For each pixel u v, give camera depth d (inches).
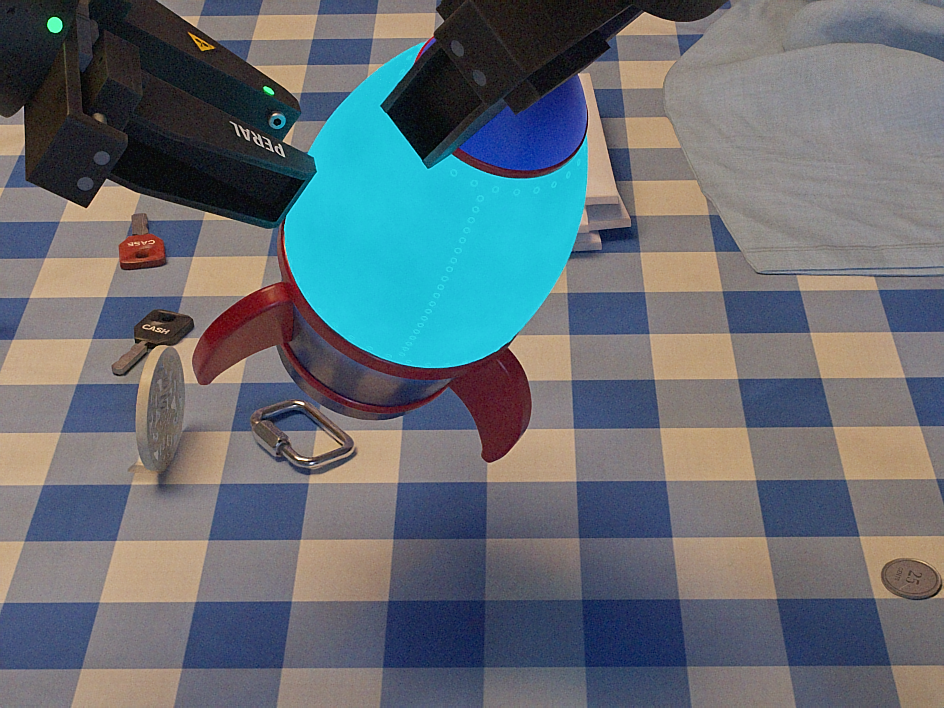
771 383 35.48
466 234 24.44
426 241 24.55
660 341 36.75
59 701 28.83
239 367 36.30
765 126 43.99
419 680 29.04
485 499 32.74
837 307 37.63
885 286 38.25
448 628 30.01
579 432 34.32
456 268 24.77
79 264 39.64
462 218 24.30
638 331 37.06
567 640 29.72
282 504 32.74
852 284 38.34
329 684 29.01
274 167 24.51
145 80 23.48
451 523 32.21
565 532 31.95
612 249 39.70
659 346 36.60
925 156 42.62
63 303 38.37
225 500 32.87
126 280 39.07
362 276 25.26
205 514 32.56
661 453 33.74
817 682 28.83
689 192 41.67
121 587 31.01
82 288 38.84
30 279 39.18
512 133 23.72
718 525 32.02
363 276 25.25
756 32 48.40
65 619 30.38
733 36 48.22
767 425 34.37
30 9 23.16
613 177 39.97
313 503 32.75
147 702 28.77
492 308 25.51
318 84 46.61
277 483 33.24
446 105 23.30
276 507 32.68
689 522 32.10
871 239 39.62
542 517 32.30
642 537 31.79
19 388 35.87
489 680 29.01
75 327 37.61
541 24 20.28
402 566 31.30
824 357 36.17
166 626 30.19
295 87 46.50
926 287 38.19
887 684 28.76
